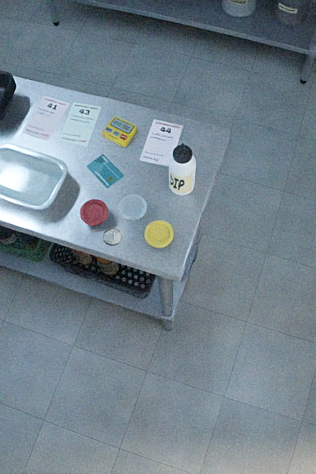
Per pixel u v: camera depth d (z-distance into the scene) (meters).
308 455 1.771
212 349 1.930
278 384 1.872
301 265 2.044
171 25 2.549
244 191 2.175
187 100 2.363
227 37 2.507
